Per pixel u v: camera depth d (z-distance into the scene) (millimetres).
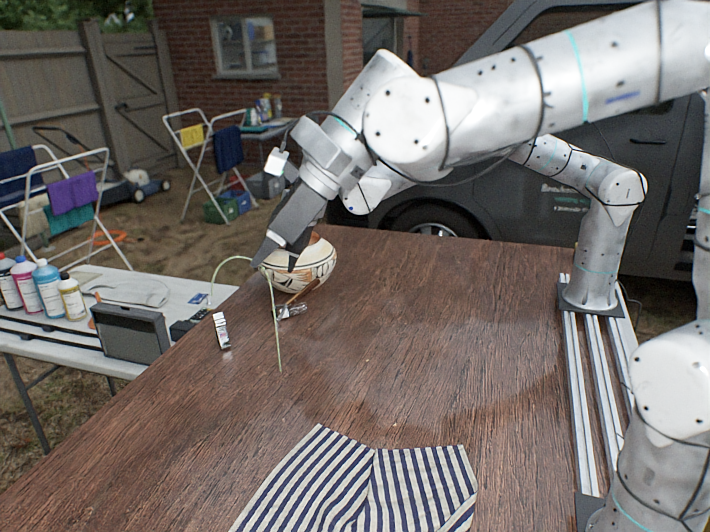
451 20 9302
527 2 2552
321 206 723
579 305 1468
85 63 5379
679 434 600
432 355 1332
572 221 2865
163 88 6464
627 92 505
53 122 5095
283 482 964
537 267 1807
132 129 6056
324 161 673
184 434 1090
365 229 2203
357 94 681
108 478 986
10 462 2161
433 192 3043
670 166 2569
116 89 5749
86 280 2109
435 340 1397
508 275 1755
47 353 1635
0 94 4546
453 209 3121
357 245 2039
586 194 1409
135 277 2141
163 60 6374
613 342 1332
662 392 603
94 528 885
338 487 950
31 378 2699
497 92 525
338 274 1797
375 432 1081
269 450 1041
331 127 696
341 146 691
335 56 5869
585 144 2657
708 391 552
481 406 1147
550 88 511
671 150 2540
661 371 598
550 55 511
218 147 4539
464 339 1398
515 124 537
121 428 1112
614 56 491
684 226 2674
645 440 655
